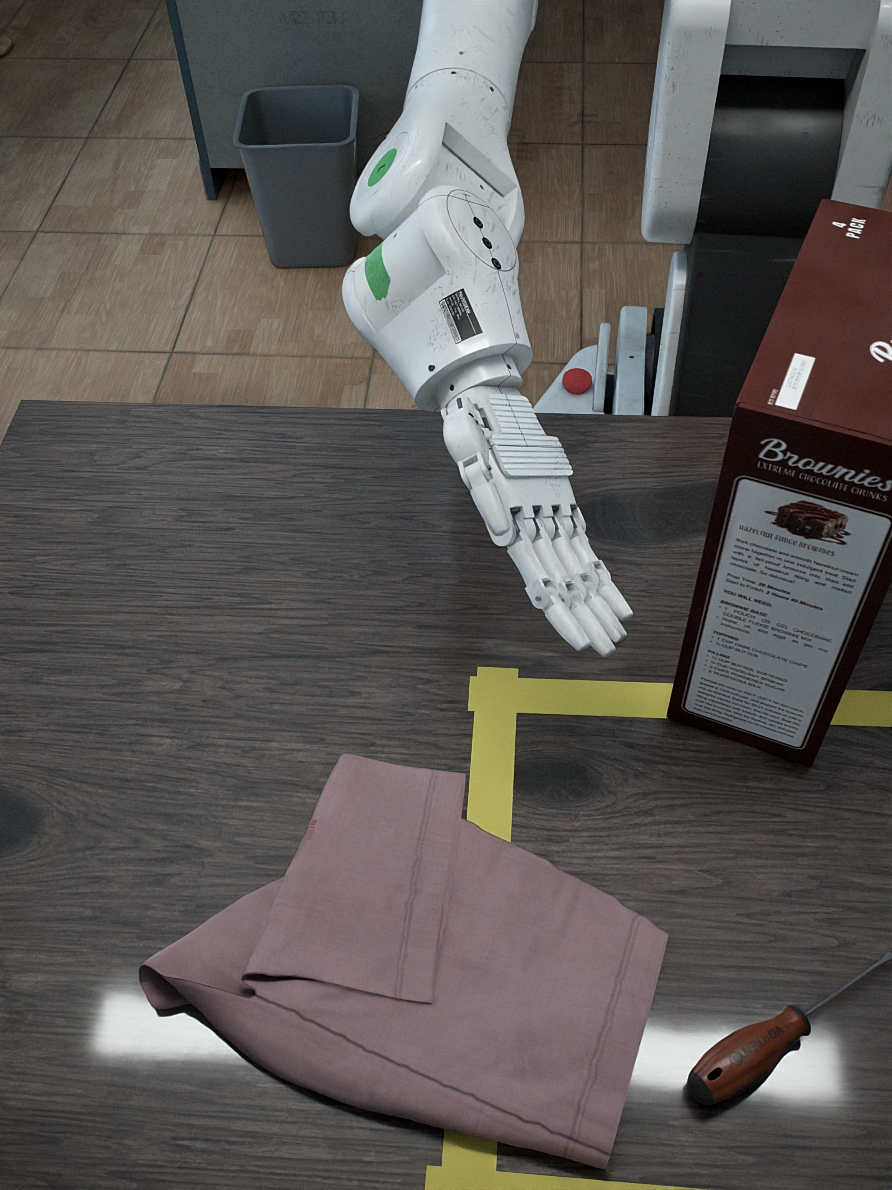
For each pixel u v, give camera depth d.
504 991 0.646
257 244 2.435
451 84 0.786
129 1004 0.655
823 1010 0.641
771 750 0.744
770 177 0.950
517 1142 0.589
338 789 0.728
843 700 0.772
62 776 0.753
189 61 2.303
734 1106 0.610
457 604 0.836
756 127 0.939
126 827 0.728
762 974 0.655
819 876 0.692
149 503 0.912
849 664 0.651
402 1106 0.598
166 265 2.396
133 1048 0.639
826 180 0.945
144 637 0.825
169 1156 0.603
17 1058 0.638
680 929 0.673
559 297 2.284
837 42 0.866
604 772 0.743
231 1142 0.606
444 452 0.939
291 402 2.106
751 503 0.592
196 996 0.630
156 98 2.857
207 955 0.661
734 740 0.753
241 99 2.252
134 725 0.777
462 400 0.640
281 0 2.194
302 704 0.784
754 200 0.964
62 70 2.967
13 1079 0.630
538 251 2.387
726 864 0.699
